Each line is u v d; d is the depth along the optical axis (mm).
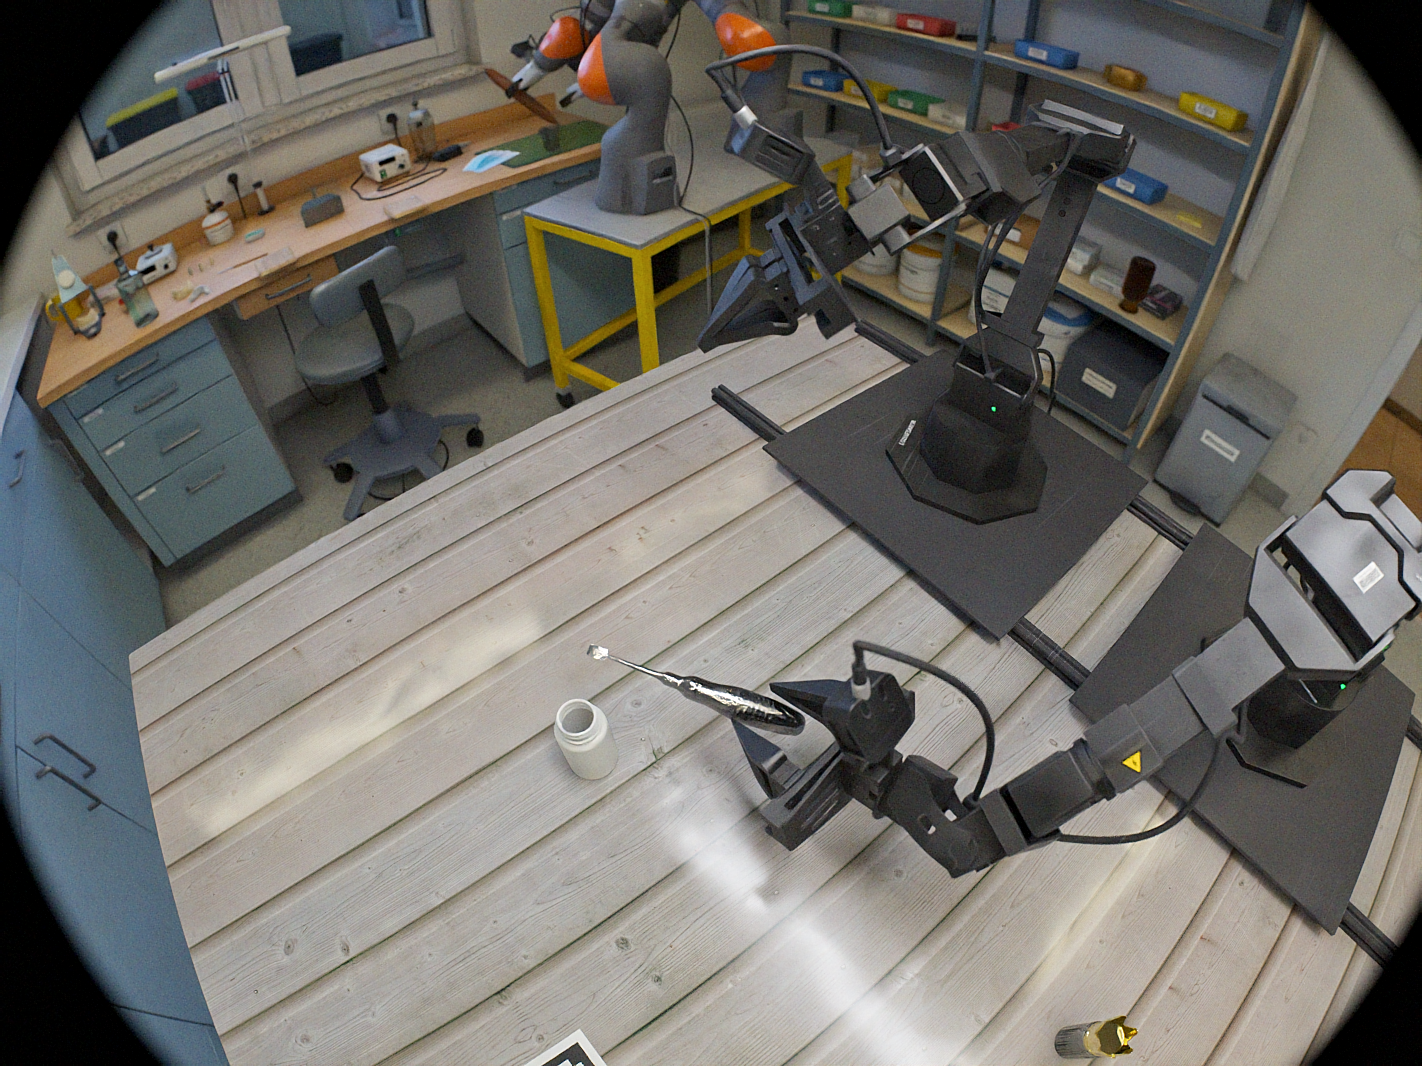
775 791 491
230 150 1595
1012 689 665
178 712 621
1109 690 630
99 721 950
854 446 870
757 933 513
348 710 641
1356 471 318
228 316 1934
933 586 726
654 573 767
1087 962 477
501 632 712
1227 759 568
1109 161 582
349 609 727
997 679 673
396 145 1995
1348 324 1523
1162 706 367
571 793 595
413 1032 439
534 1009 463
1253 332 1805
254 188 1704
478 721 641
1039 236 673
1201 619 684
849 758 456
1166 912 498
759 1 2535
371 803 575
